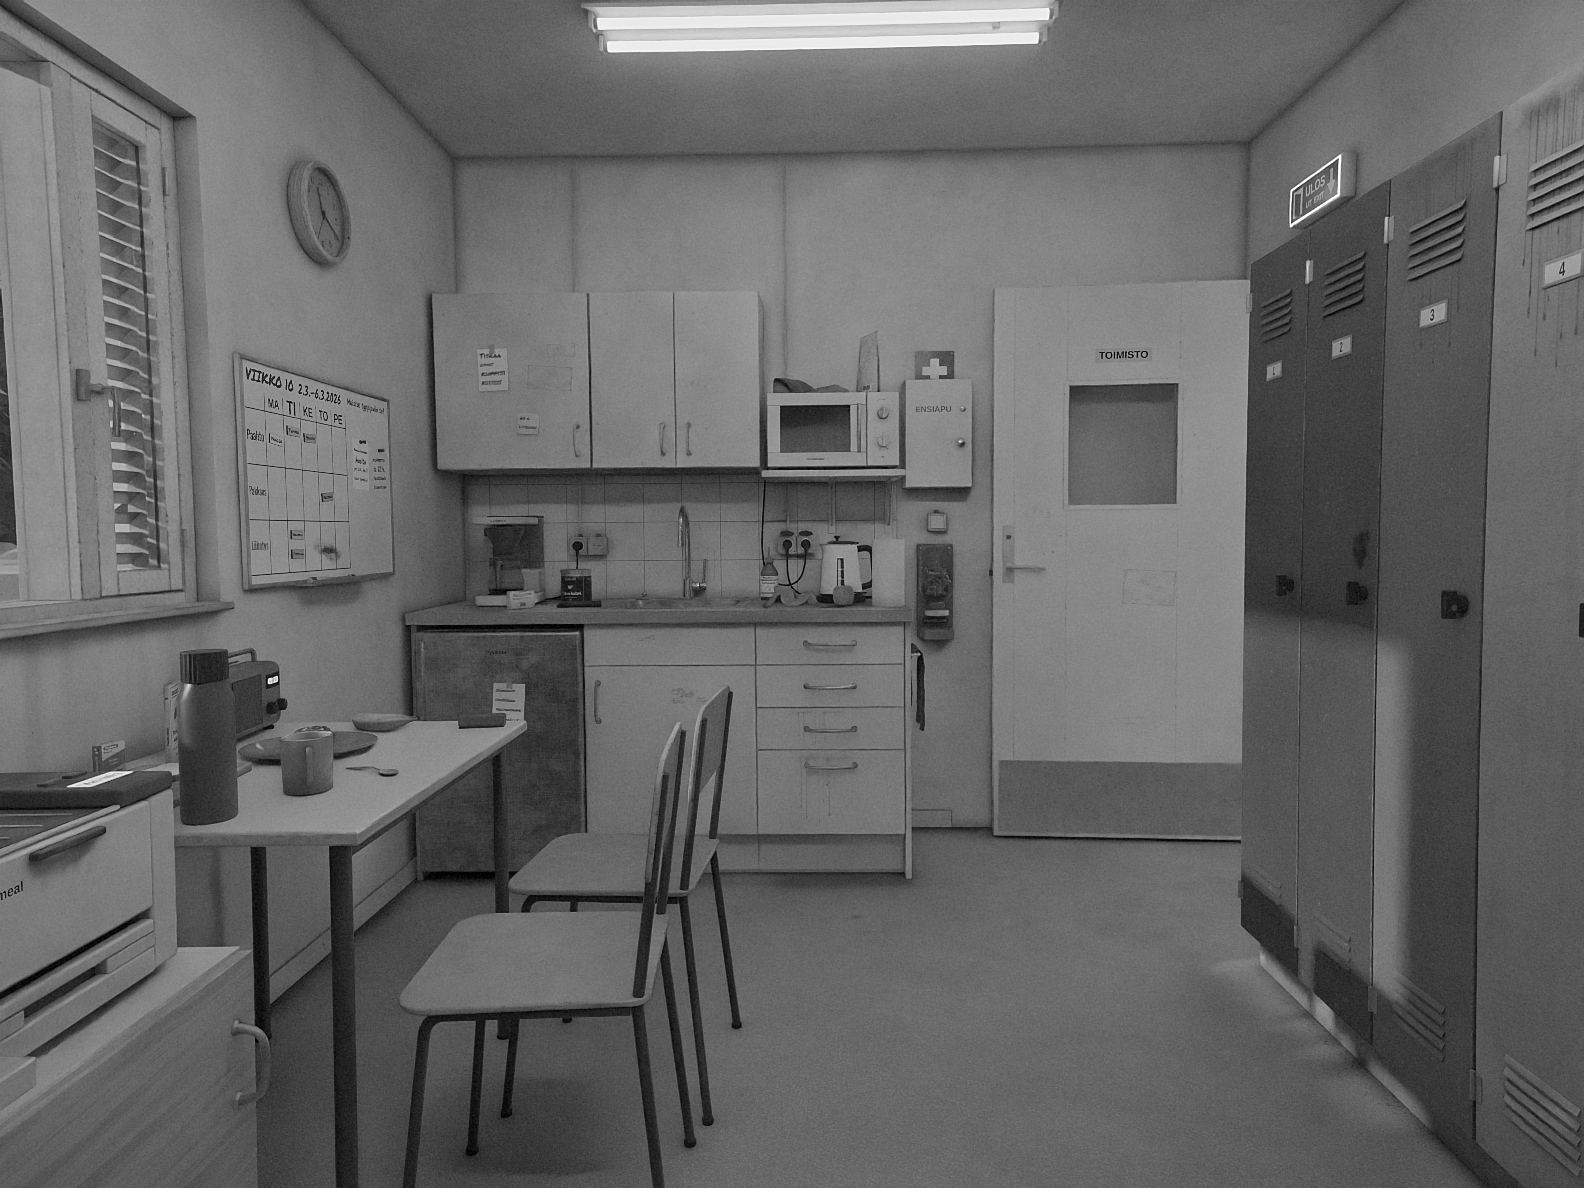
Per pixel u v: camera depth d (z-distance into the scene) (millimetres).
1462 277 1760
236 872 2380
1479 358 1716
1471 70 2517
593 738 3349
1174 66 3137
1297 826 2365
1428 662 1858
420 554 3472
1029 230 3798
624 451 3556
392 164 3286
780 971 2657
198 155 2265
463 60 3053
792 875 3391
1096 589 3701
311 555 2704
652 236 3830
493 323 3542
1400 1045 1969
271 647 2530
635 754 3349
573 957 1680
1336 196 3050
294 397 2626
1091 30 2904
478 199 3838
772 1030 2347
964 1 2613
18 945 1072
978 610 3879
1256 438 2559
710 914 3055
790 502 3869
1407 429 1918
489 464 3569
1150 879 3335
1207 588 3672
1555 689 1549
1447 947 1818
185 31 2231
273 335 2555
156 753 2041
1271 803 2494
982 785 3916
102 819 1195
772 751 3338
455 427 3565
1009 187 3792
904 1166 1850
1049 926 2945
